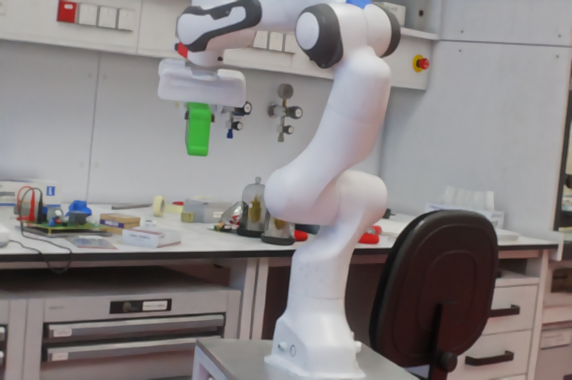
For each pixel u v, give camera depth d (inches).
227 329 101.75
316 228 115.53
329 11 81.03
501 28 141.58
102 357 93.93
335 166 83.64
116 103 125.85
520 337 133.02
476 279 107.29
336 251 85.87
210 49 94.43
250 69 144.67
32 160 119.44
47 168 120.83
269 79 140.77
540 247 131.73
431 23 149.15
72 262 95.27
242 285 102.80
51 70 119.65
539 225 136.68
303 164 84.49
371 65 81.28
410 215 151.39
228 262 104.40
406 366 102.81
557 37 135.28
